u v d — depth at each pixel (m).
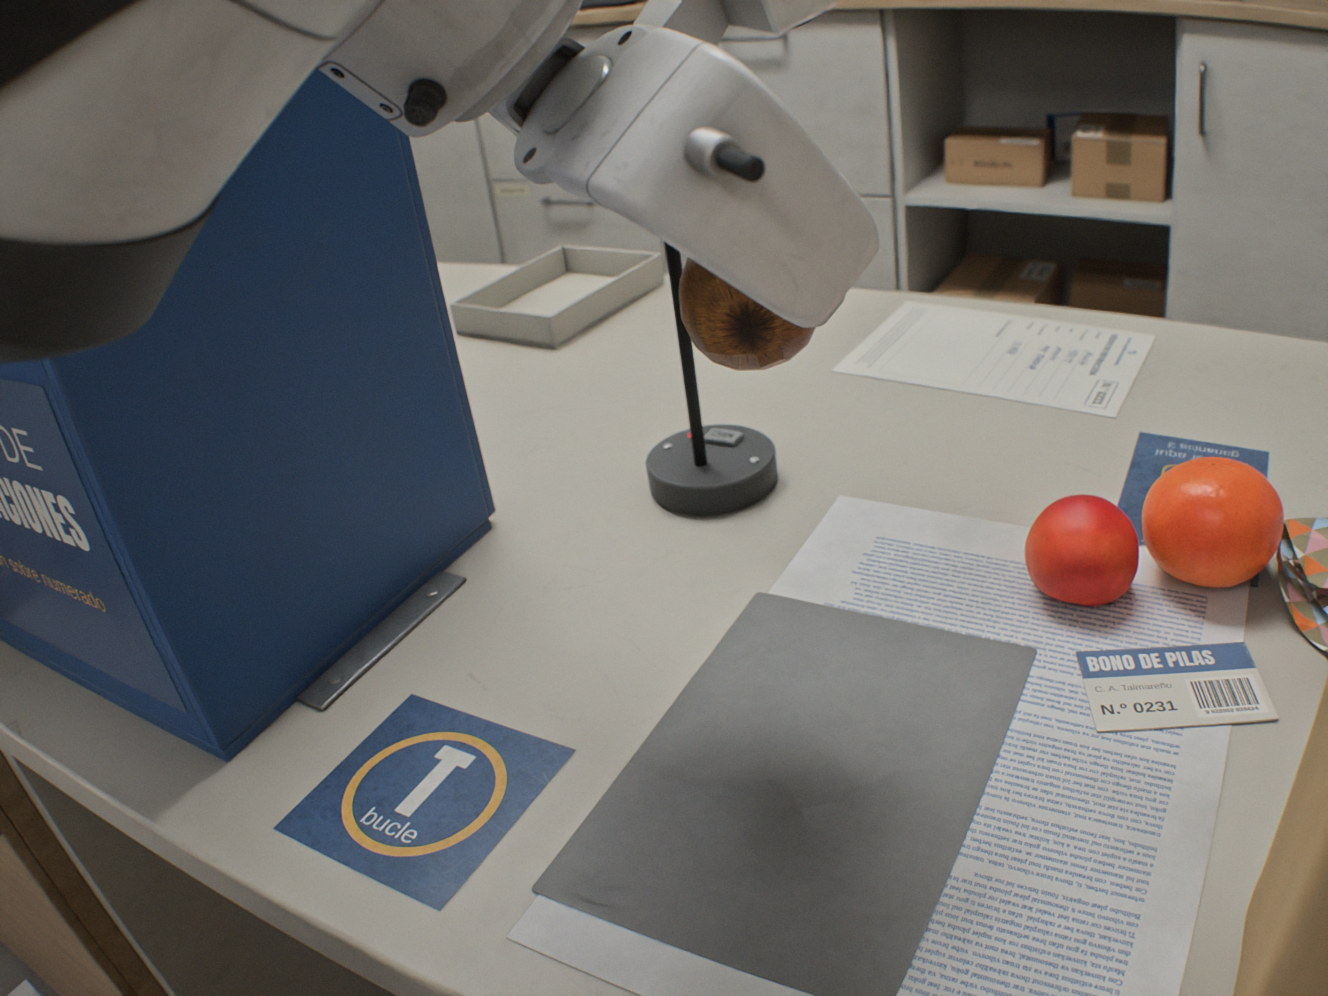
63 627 0.518
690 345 0.596
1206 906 0.349
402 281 0.540
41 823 0.691
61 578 0.482
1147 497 0.504
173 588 0.446
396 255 0.533
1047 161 2.005
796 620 0.528
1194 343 0.745
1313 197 1.594
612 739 0.474
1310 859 0.233
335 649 0.542
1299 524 0.501
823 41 1.905
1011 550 0.555
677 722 0.476
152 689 0.490
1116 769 0.414
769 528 0.605
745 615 0.537
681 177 0.264
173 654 0.452
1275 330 1.751
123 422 0.411
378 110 0.302
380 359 0.537
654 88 0.275
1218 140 1.636
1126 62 2.058
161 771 0.486
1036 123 2.234
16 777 0.670
